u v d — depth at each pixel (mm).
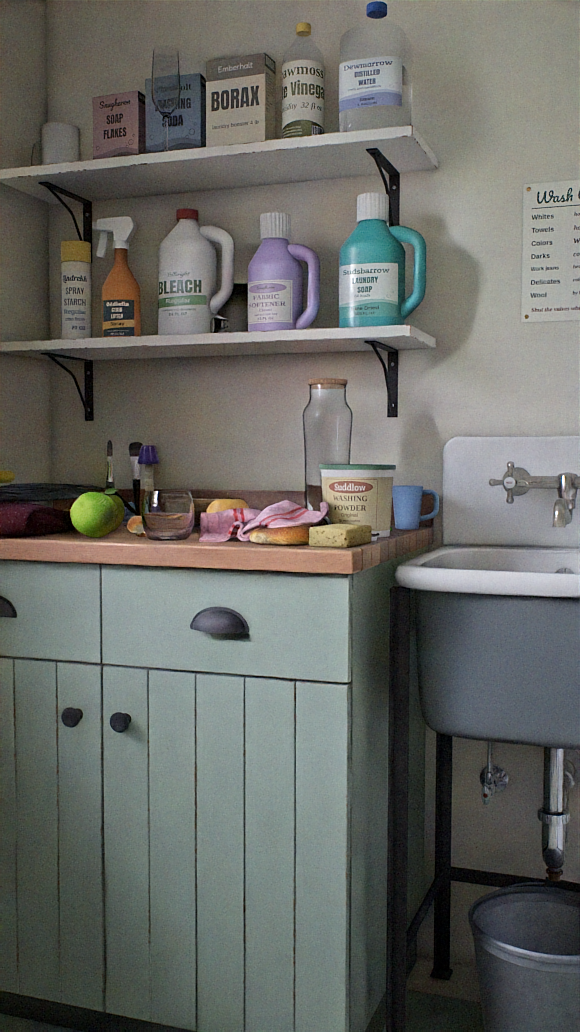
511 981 1704
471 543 2065
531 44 2000
